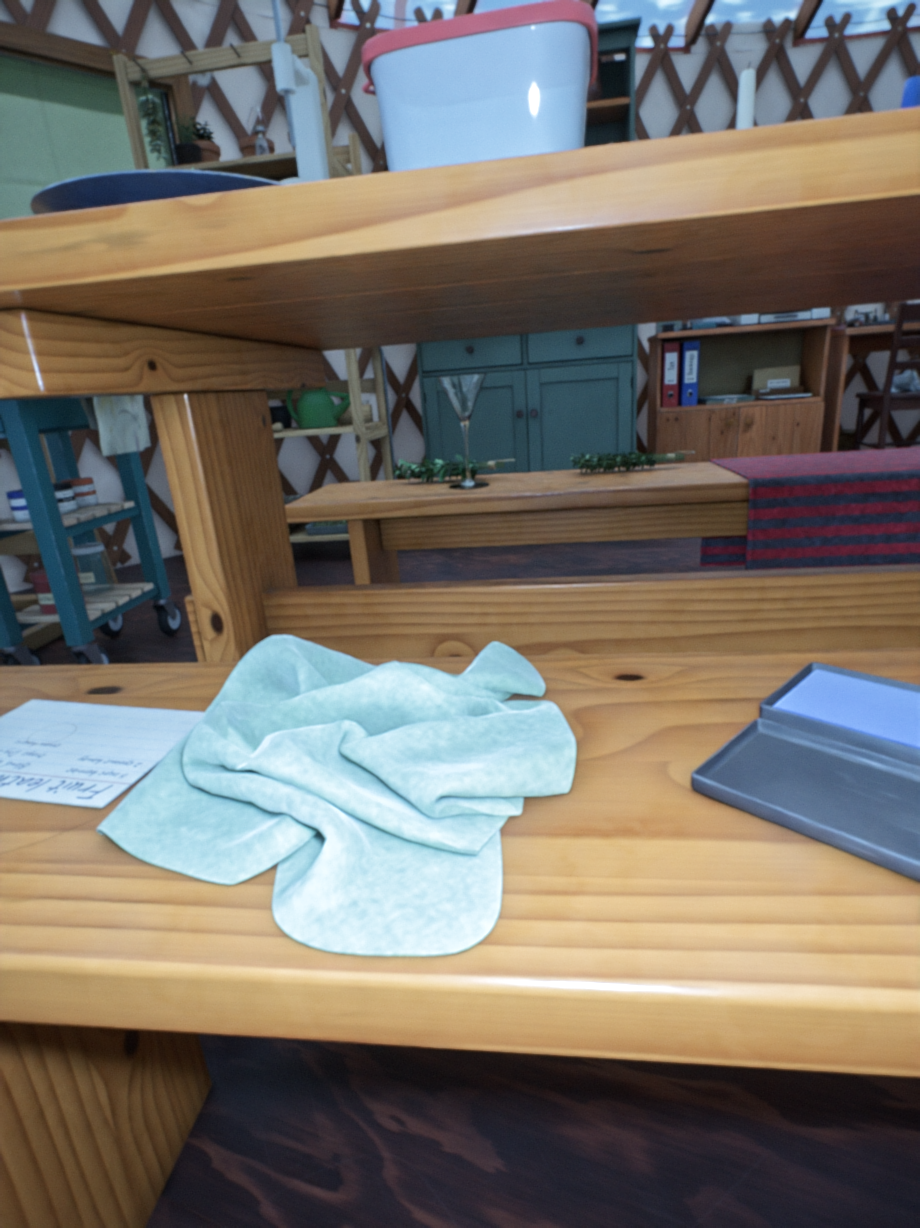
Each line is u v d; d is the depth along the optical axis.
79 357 0.525
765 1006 0.207
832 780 0.302
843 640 0.803
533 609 0.837
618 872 0.261
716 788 0.296
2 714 0.444
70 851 0.299
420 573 2.423
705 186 0.346
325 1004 0.229
